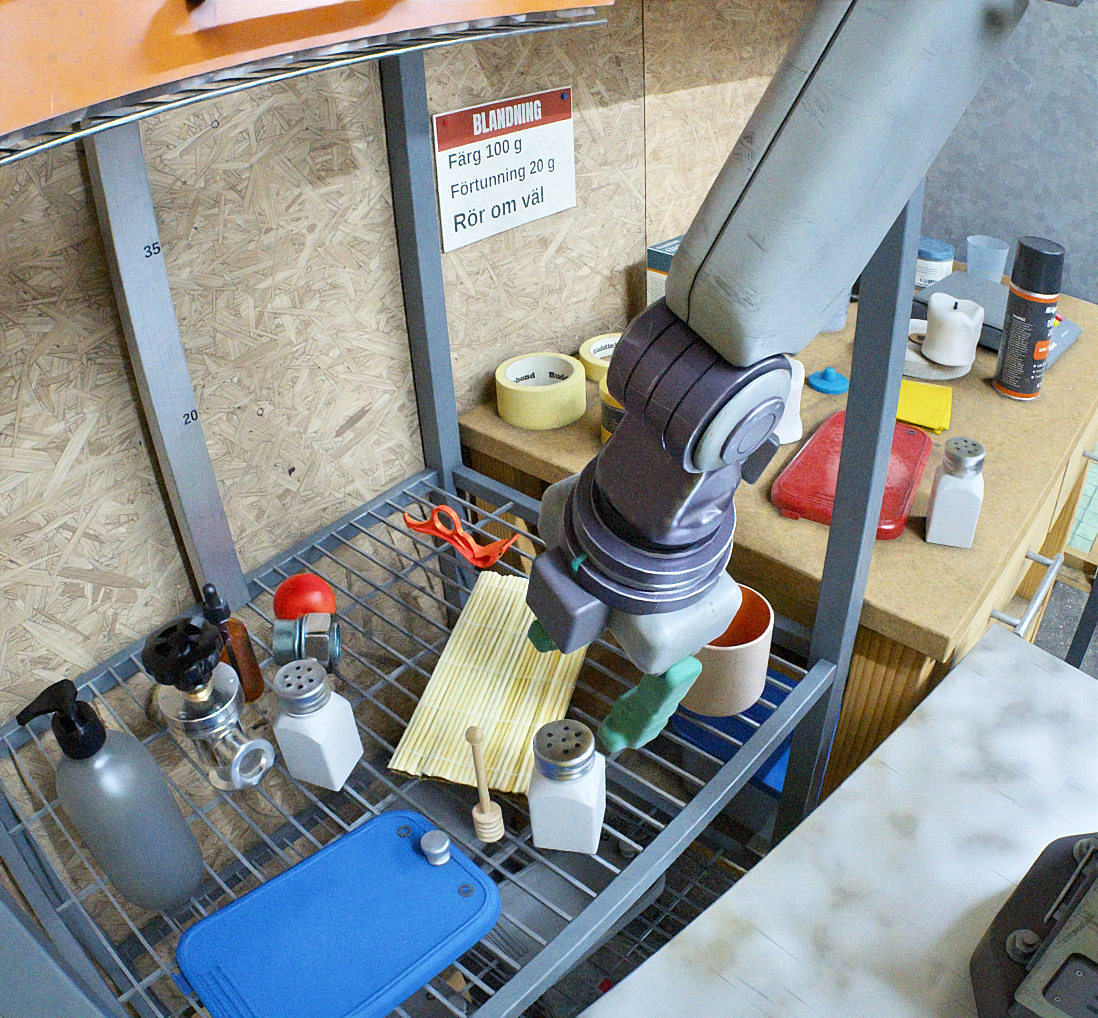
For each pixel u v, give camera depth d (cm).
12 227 58.8
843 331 122.1
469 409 107.2
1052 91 130.5
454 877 58.6
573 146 102.9
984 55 21.9
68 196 61.5
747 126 23.9
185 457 74.2
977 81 22.8
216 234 73.7
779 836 92.4
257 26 34.5
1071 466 108.5
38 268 61.9
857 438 64.6
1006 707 70.5
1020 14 21.4
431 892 57.6
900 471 89.8
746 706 71.1
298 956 53.2
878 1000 50.6
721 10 114.3
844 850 60.7
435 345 94.6
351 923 55.5
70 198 61.8
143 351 67.4
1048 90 130.9
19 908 24.5
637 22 103.0
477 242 98.1
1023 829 60.3
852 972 52.6
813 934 55.3
